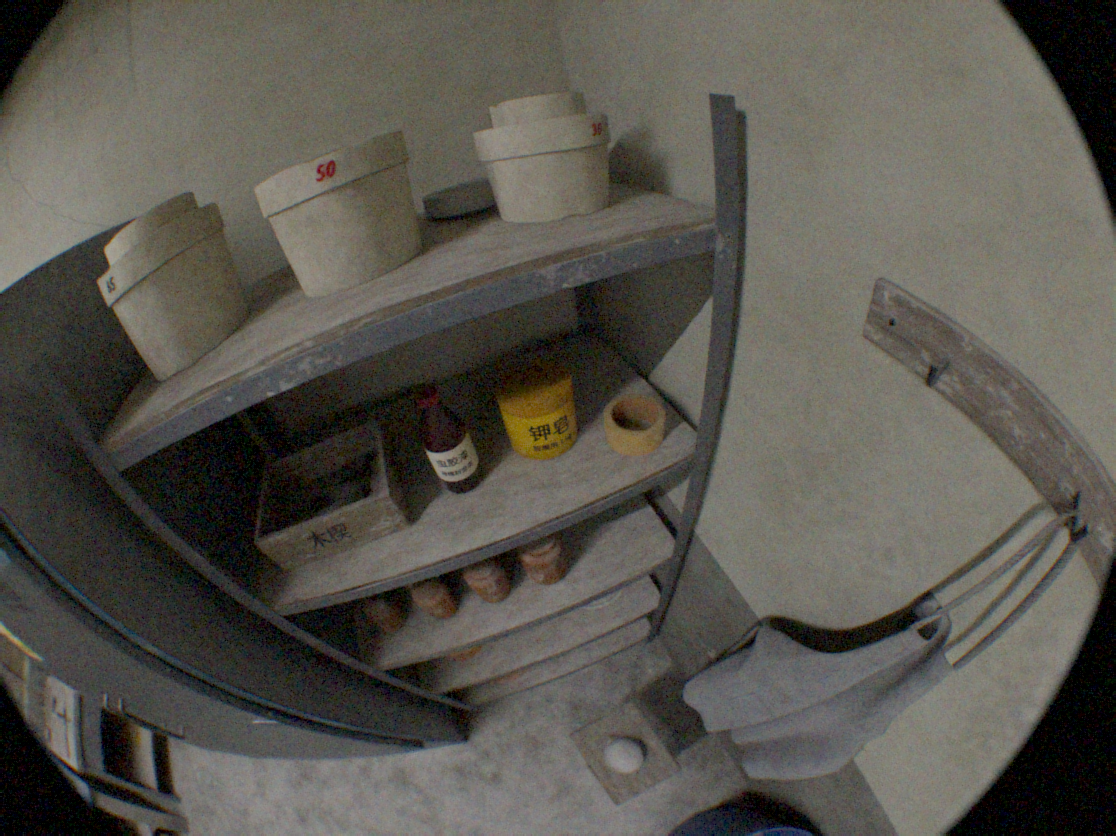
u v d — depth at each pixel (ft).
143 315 0.889
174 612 1.065
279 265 2.056
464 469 1.939
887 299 0.769
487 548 1.799
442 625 2.584
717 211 1.188
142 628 0.803
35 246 0.868
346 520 1.717
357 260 1.180
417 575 1.748
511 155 1.226
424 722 3.023
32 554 0.366
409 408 2.727
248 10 1.005
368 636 2.530
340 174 0.983
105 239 1.084
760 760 1.655
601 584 2.680
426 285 1.078
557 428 2.017
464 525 1.880
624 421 2.262
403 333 1.081
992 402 0.465
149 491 1.245
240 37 1.105
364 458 2.226
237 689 1.174
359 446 2.257
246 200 1.743
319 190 0.978
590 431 2.250
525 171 1.271
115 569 0.808
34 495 0.460
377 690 2.612
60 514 0.587
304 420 2.704
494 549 1.820
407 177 1.257
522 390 2.013
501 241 1.290
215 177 1.564
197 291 1.034
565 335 3.128
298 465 2.138
